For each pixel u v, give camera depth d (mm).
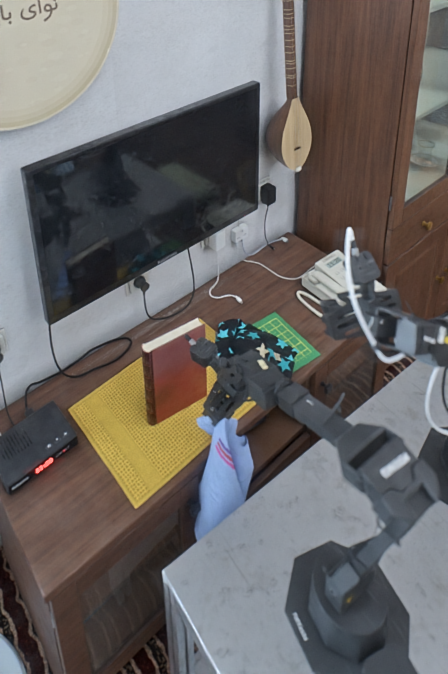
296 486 1167
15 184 1265
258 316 1608
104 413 1347
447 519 1091
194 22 1470
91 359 1503
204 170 1484
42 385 1436
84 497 1171
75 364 1491
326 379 1501
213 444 1194
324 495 1147
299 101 1675
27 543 1097
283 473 1193
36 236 1206
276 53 1711
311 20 1709
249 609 979
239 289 1715
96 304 1521
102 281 1361
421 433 1256
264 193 1807
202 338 1164
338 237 1847
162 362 1255
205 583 1019
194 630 960
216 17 1514
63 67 1198
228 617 971
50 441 1255
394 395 1349
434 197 1791
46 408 1334
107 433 1299
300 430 1534
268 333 1539
